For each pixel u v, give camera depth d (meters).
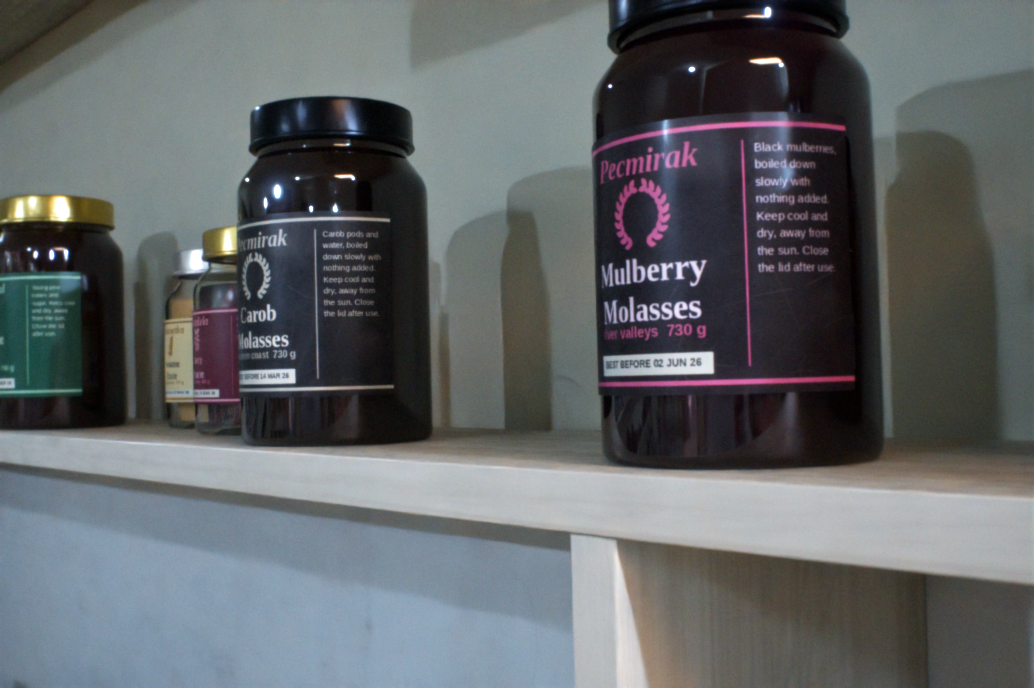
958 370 0.424
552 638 0.573
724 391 0.317
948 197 0.427
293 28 0.776
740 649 0.354
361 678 0.698
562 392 0.580
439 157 0.656
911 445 0.395
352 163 0.489
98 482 1.002
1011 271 0.409
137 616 0.941
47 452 0.648
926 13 0.434
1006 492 0.243
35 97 1.149
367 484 0.410
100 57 1.024
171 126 0.915
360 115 0.495
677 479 0.304
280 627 0.770
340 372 0.481
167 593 0.899
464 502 0.370
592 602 0.328
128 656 0.955
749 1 0.326
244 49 0.827
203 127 0.873
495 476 0.358
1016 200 0.408
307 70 0.762
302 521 0.749
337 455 0.426
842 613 0.390
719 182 0.319
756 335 0.316
